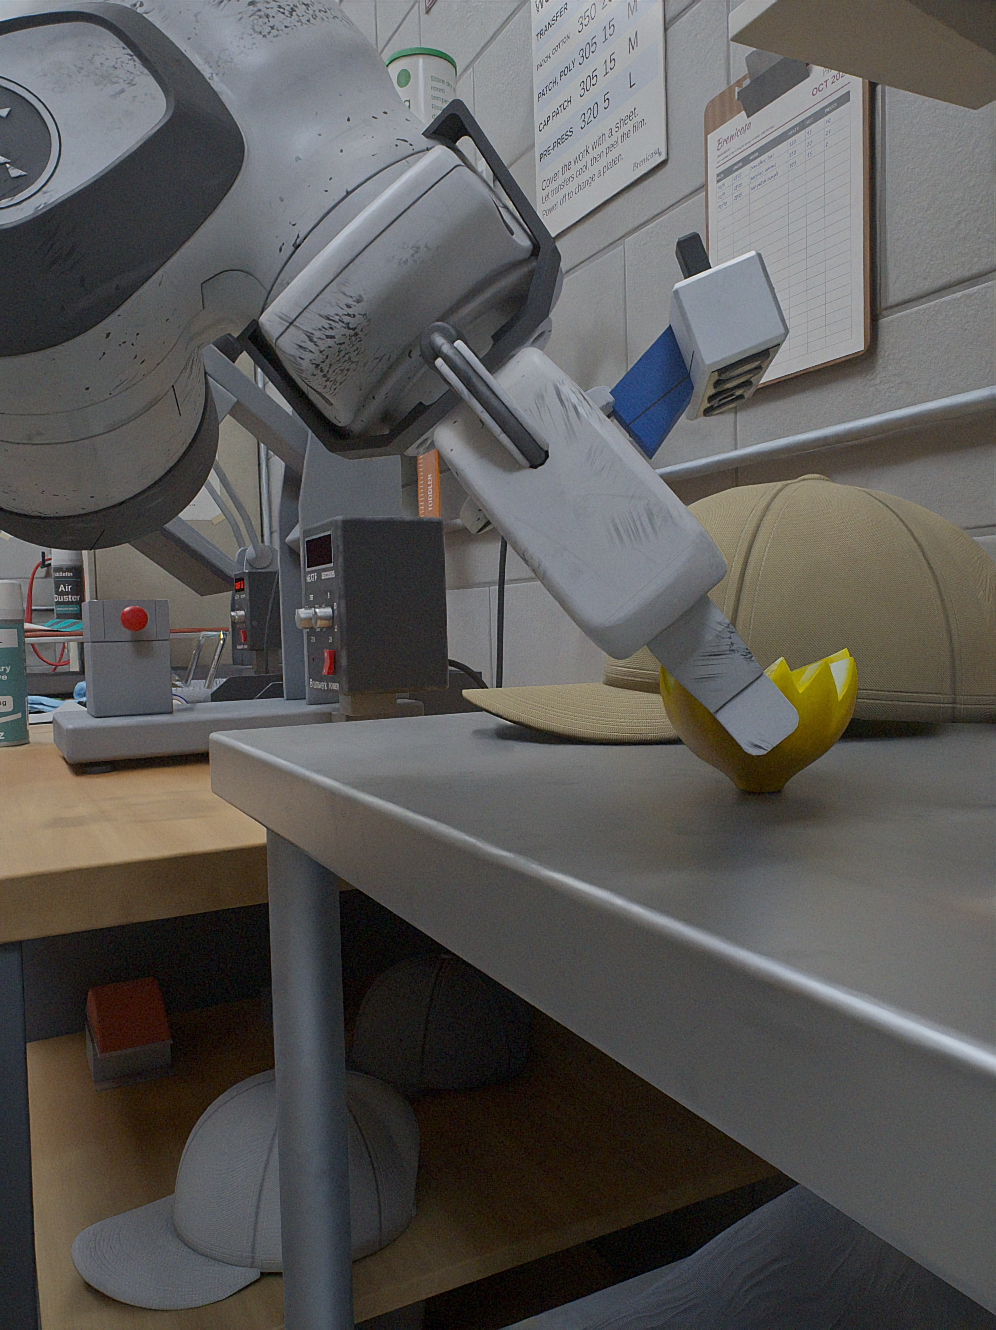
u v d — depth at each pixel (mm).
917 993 151
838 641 441
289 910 541
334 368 258
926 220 875
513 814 300
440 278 258
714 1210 1203
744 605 453
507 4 1509
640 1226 1344
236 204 287
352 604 964
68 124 259
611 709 470
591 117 1315
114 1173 933
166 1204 843
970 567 491
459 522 1690
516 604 1571
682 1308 546
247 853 655
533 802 318
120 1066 1127
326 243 290
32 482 335
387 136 295
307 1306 550
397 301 251
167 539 2210
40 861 623
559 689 510
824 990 156
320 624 974
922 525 489
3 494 351
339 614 963
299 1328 552
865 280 925
